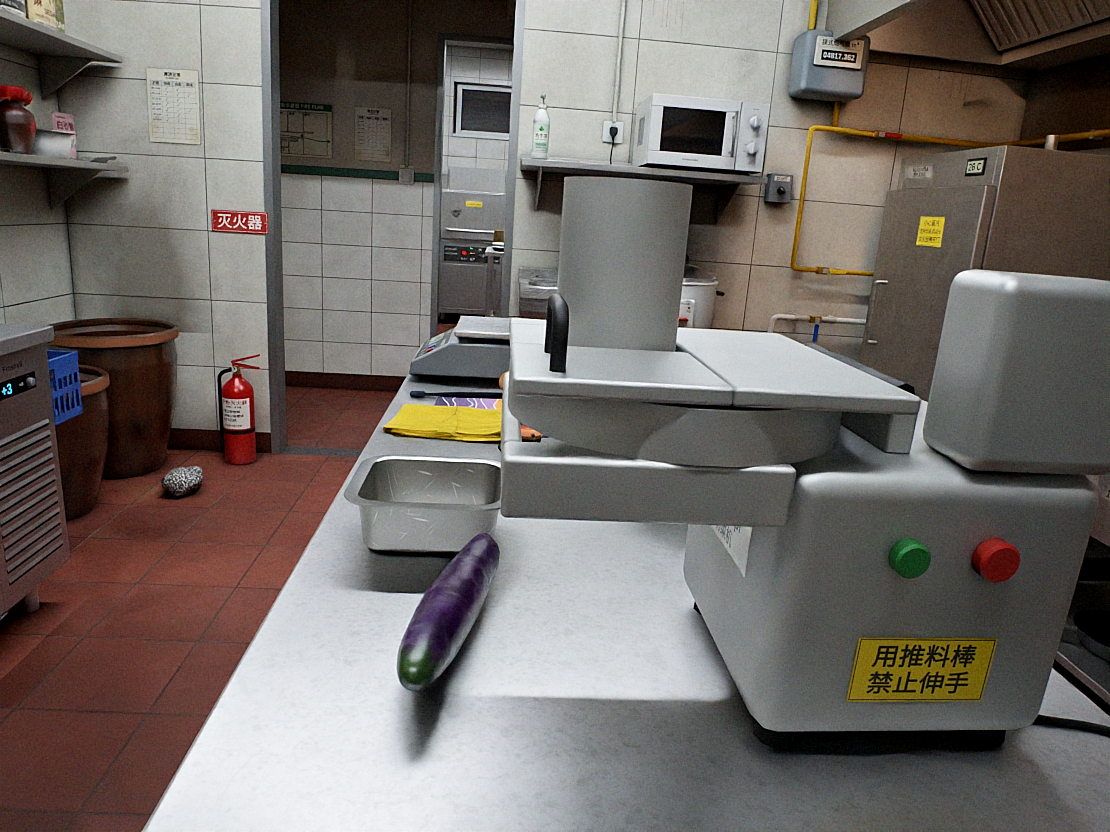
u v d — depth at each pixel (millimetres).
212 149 3081
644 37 3080
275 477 3153
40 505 1913
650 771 493
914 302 2904
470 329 1564
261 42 2983
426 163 4396
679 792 475
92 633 1950
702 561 646
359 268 4530
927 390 2789
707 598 626
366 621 648
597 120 3155
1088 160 2481
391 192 4426
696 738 528
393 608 673
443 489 886
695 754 511
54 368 2182
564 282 553
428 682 517
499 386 1557
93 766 1495
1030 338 439
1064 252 2561
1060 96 3037
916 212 2913
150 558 2379
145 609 2085
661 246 526
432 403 1386
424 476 882
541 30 3048
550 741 515
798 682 492
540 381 424
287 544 2550
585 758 501
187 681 1790
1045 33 2790
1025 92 3238
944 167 2807
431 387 1508
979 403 454
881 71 3176
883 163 3281
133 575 2265
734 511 456
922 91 3209
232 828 422
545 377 426
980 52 3095
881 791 486
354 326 4621
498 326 1631
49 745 1540
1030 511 470
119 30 2936
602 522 897
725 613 576
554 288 2973
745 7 3074
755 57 3129
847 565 471
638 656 624
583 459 443
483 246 7443
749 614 524
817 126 3146
